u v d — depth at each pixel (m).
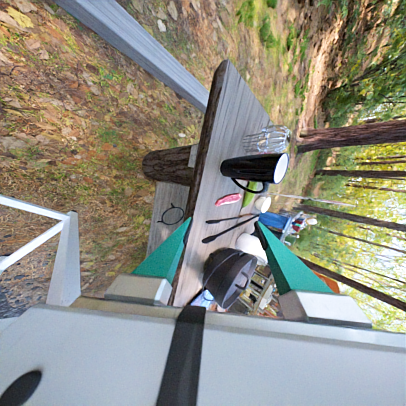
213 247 0.472
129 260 1.069
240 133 0.358
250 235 0.614
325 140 3.094
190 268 0.408
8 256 0.542
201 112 1.083
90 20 0.528
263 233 0.095
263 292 2.337
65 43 0.528
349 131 2.811
